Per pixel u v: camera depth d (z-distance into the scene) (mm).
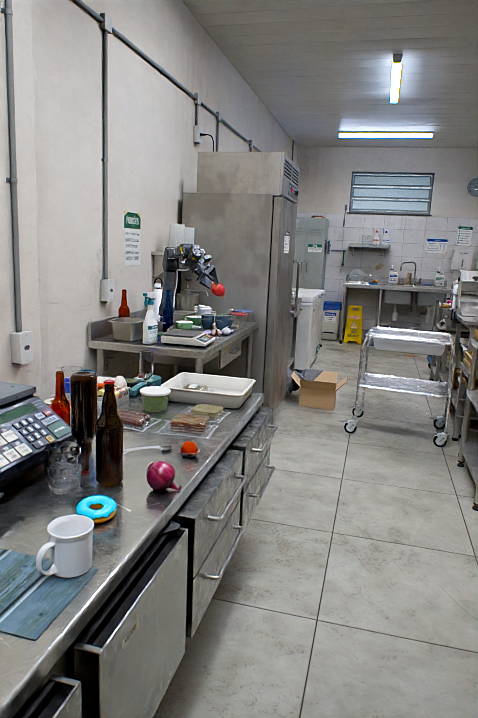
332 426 4209
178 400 2244
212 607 2037
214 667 1744
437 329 5586
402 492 3098
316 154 8151
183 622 1400
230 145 4770
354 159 8028
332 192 8194
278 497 2967
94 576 1060
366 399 5025
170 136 3460
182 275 3747
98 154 2627
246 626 1942
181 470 1578
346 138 7419
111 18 2562
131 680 1086
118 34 2659
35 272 2073
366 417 4480
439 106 5586
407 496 3049
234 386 2451
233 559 2358
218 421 2033
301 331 5708
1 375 1937
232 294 3682
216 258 3664
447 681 1727
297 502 2918
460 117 5988
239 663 1766
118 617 1065
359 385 3978
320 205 8274
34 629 904
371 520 2757
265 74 4830
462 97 5225
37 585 1020
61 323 2456
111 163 2759
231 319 3245
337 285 8424
